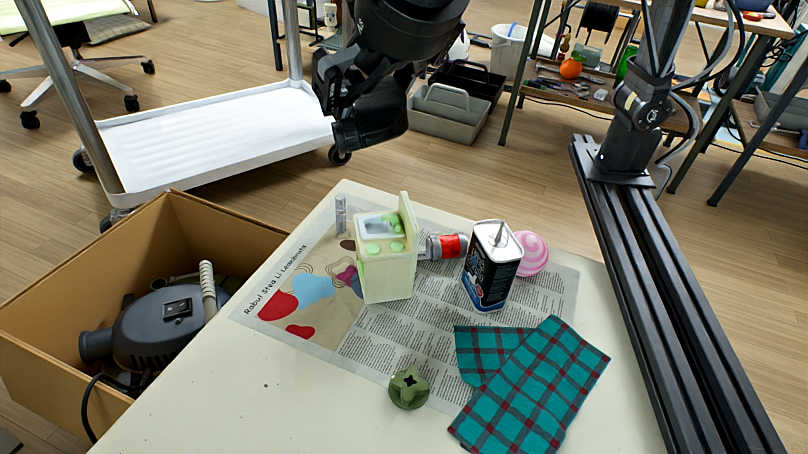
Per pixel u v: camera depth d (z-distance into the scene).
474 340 0.567
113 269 0.927
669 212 1.843
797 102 1.937
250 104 1.893
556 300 0.630
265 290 0.599
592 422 0.501
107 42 2.617
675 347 0.539
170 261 1.078
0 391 1.068
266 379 0.506
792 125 1.831
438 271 0.652
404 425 0.480
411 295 0.606
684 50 3.431
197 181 1.479
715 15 1.506
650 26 0.640
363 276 0.598
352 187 0.785
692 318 0.575
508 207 1.774
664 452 0.483
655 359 0.525
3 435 0.900
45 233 1.457
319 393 0.499
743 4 1.581
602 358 0.564
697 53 3.404
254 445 0.452
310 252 0.658
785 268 1.645
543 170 1.997
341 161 1.878
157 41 2.691
